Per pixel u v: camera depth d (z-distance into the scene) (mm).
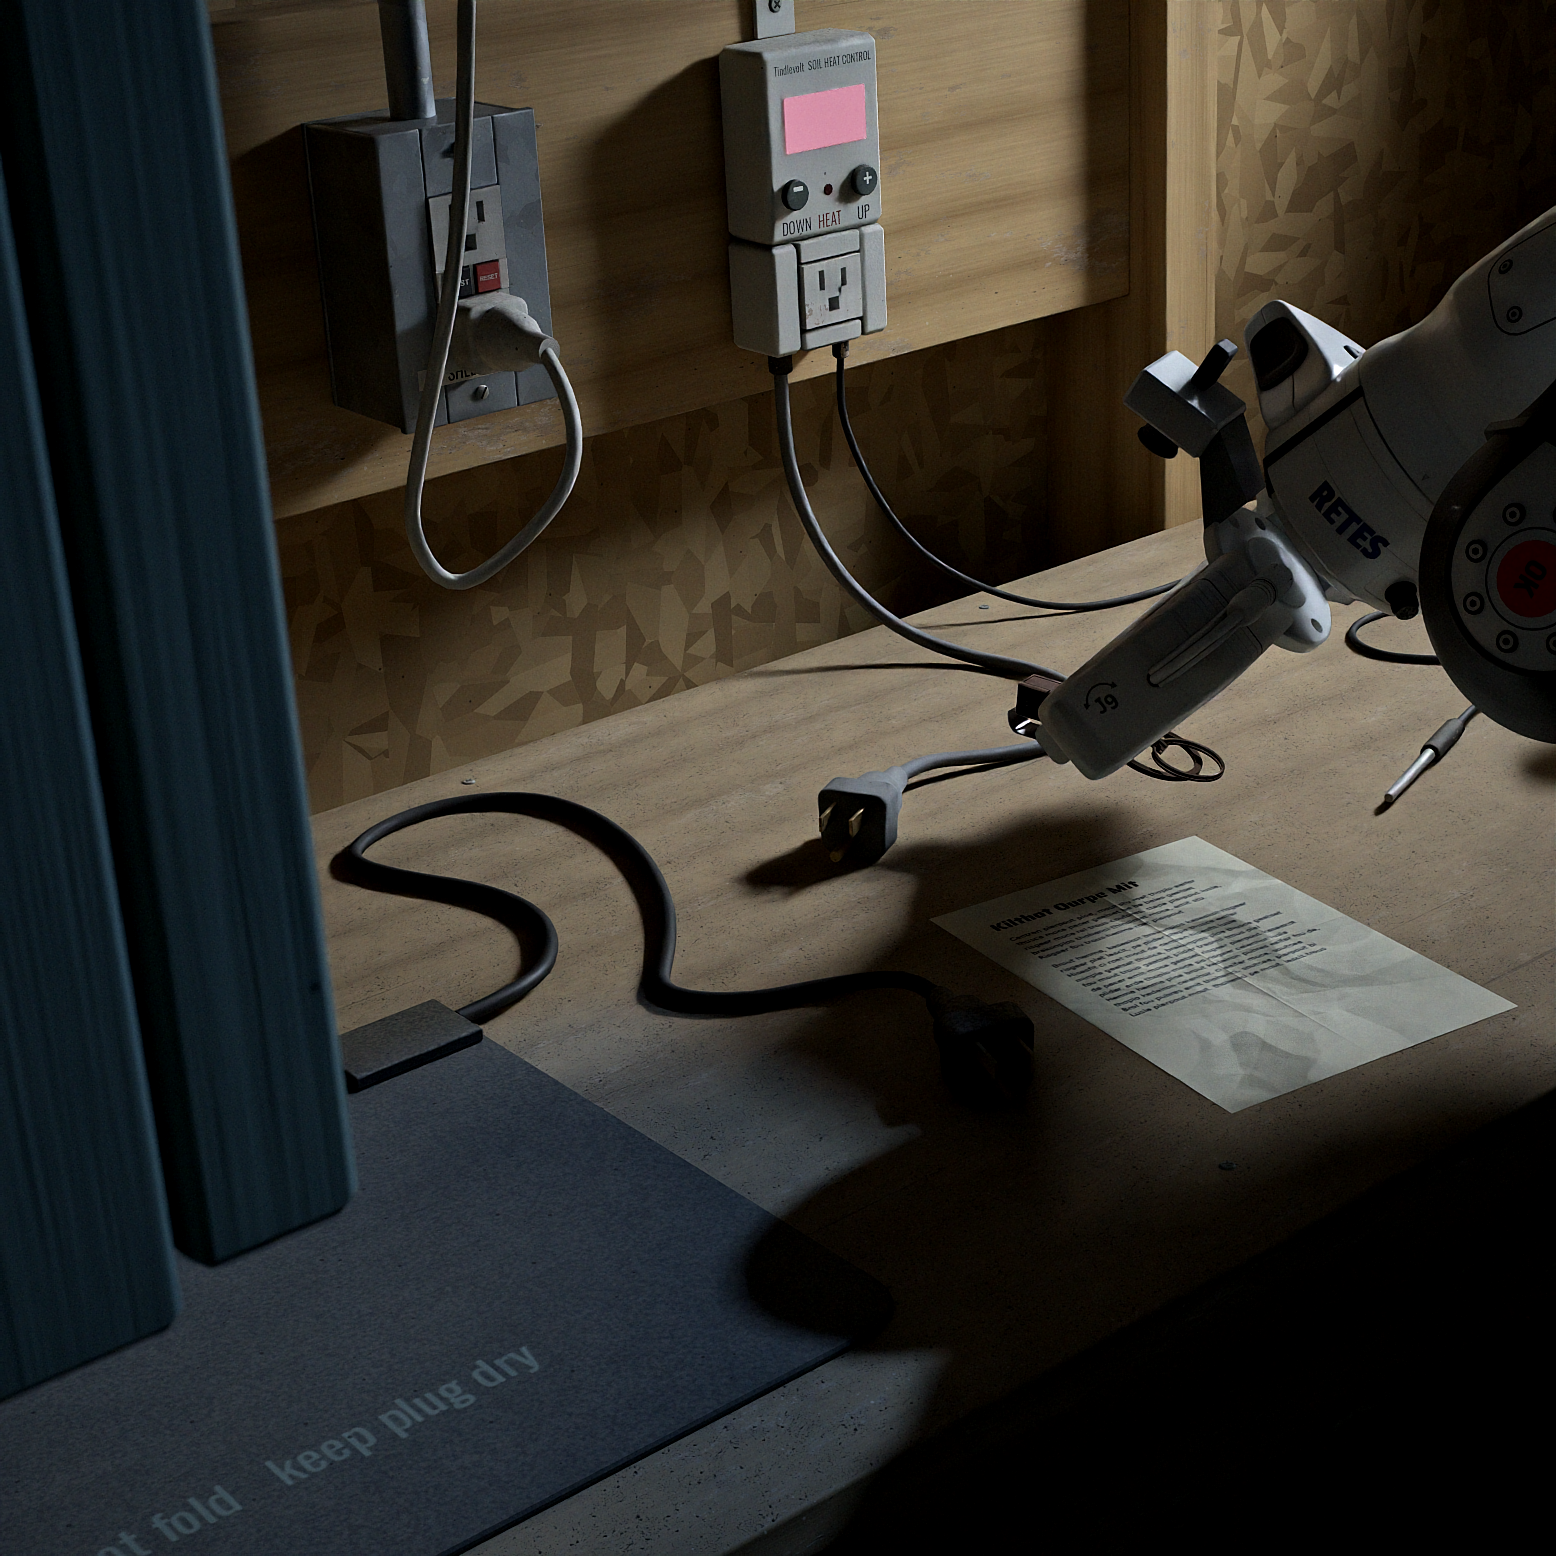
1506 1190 952
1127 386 1456
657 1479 750
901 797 1121
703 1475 750
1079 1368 795
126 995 210
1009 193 1362
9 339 189
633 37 1199
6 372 190
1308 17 1556
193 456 203
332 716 1276
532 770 1207
